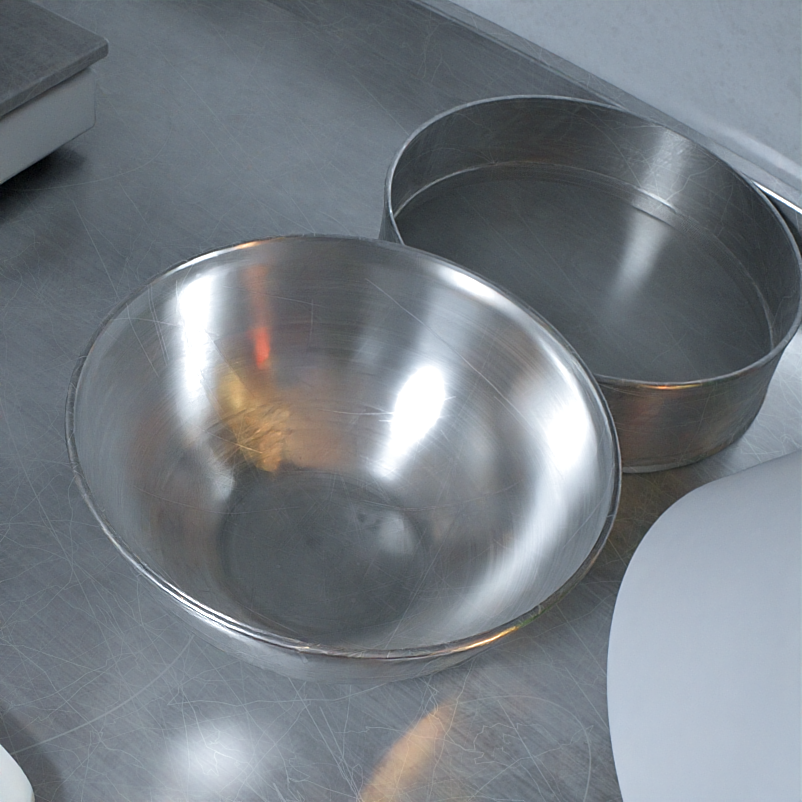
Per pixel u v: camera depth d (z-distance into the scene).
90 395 0.661
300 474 0.737
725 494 0.347
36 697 0.659
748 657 0.298
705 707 0.303
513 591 0.654
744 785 0.290
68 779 0.634
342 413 0.740
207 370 0.725
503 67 0.899
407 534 0.715
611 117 0.836
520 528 0.679
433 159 0.843
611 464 0.618
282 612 0.687
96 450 0.662
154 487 0.702
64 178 0.883
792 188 0.805
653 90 0.848
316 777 0.634
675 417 0.708
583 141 0.857
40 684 0.663
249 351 0.731
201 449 0.725
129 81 0.948
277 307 0.724
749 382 0.708
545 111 0.843
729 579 0.314
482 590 0.671
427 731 0.648
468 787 0.630
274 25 0.994
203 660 0.672
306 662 0.573
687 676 0.311
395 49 0.957
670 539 0.348
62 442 0.751
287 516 0.722
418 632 0.668
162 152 0.899
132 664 0.670
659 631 0.325
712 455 0.750
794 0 0.731
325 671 0.583
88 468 0.644
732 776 0.293
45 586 0.697
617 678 0.330
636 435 0.718
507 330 0.689
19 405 0.767
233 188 0.878
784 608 0.294
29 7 0.861
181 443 0.719
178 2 1.011
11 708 0.656
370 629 0.681
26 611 0.688
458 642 0.559
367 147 0.906
